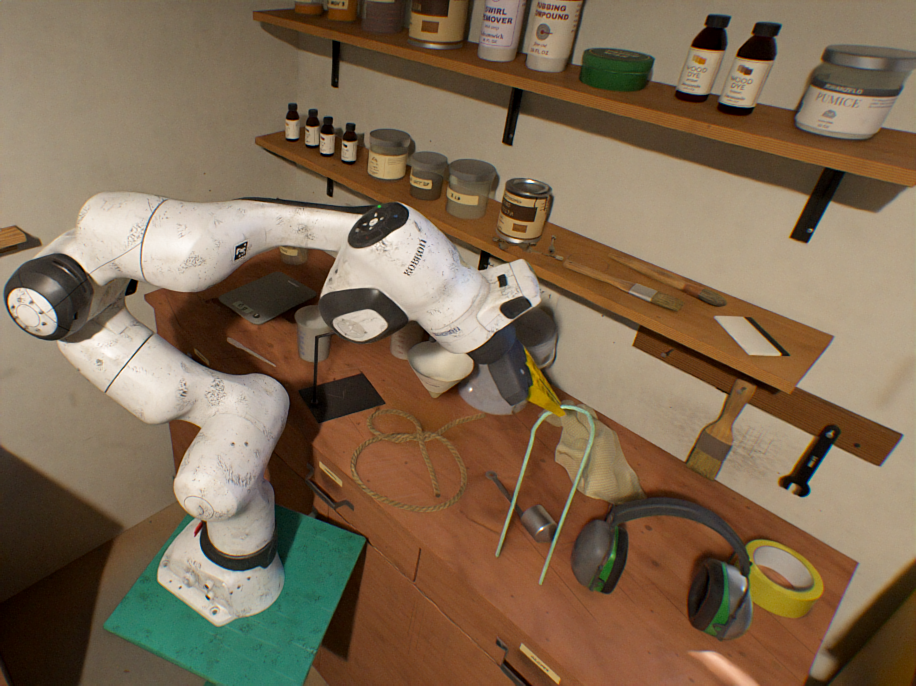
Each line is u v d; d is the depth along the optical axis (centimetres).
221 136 169.0
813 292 100.2
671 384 123.2
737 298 107.5
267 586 105.4
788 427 109.7
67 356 86.9
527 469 121.7
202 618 104.3
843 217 94.3
